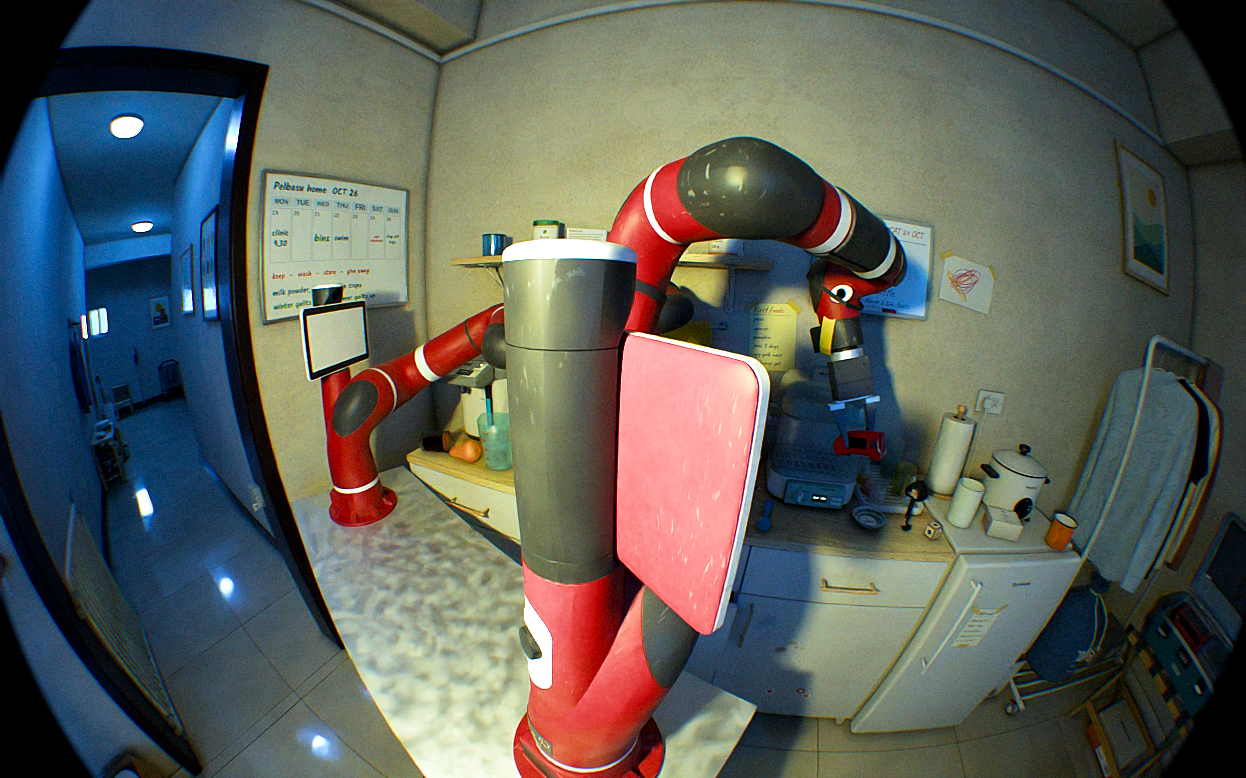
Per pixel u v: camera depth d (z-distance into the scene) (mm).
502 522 1035
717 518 169
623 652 269
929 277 907
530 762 342
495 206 1307
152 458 1845
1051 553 539
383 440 1366
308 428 1021
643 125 1075
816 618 802
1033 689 659
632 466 219
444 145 1310
